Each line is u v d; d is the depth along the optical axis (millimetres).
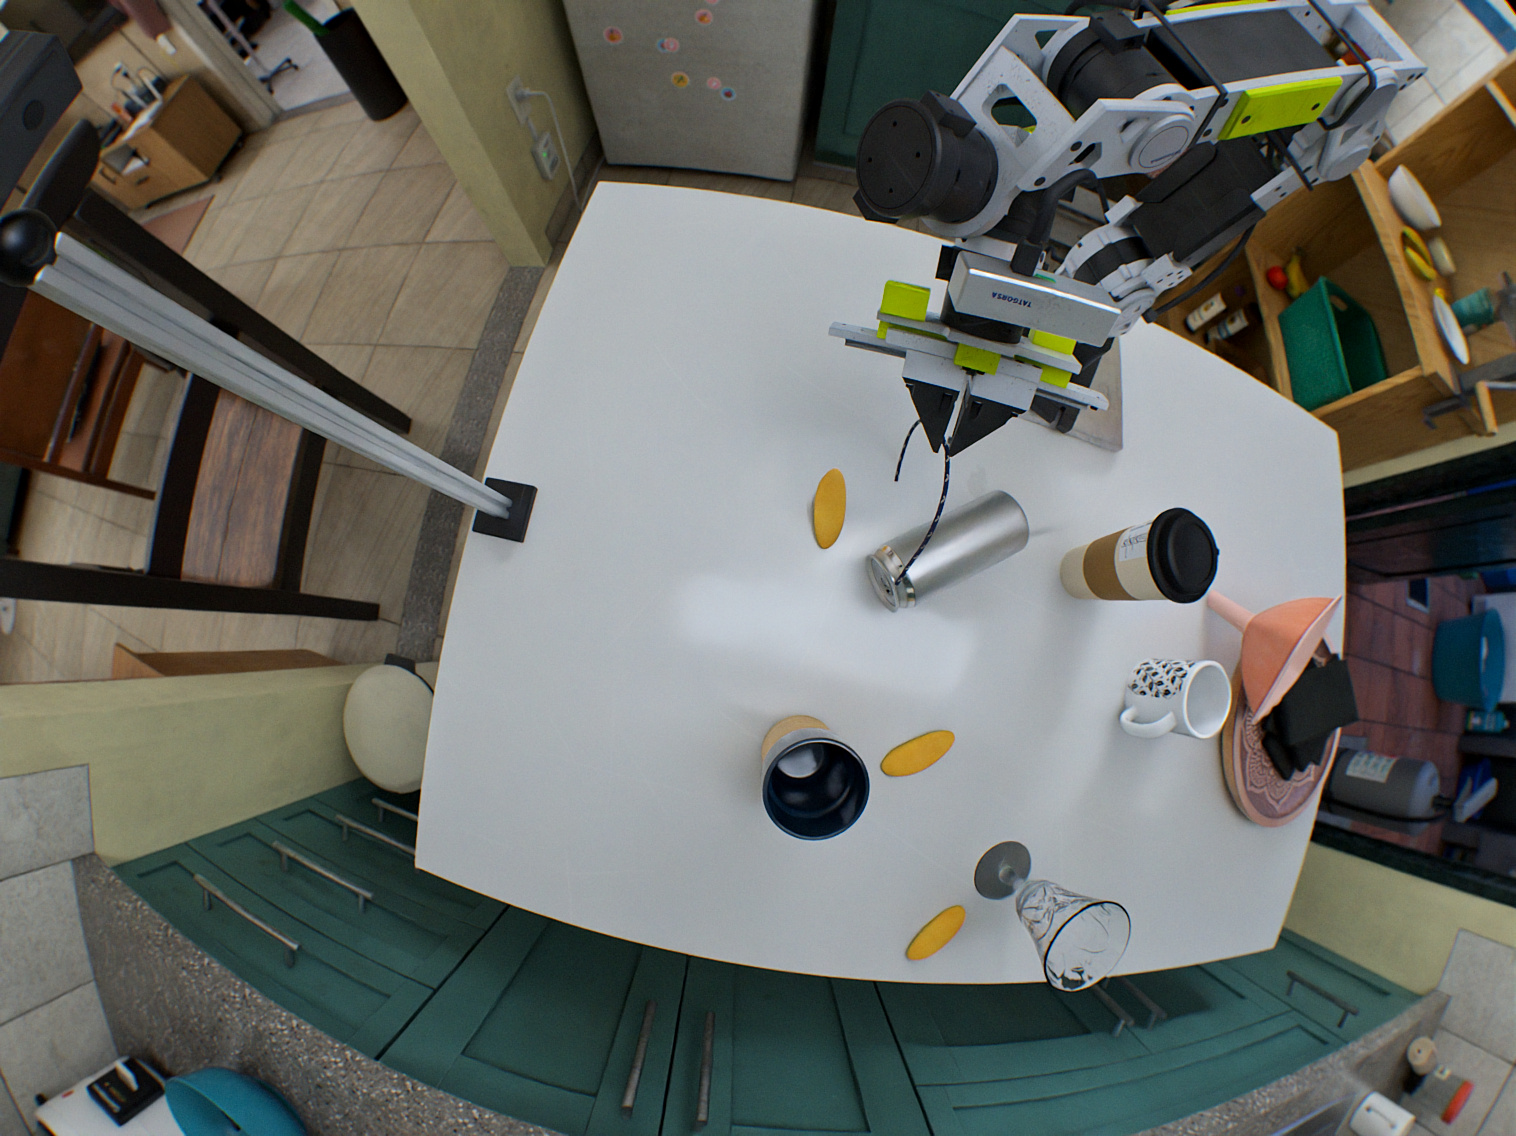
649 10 754
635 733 480
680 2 731
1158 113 133
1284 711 417
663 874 465
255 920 367
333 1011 343
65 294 71
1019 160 182
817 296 526
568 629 489
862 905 462
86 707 320
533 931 621
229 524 794
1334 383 639
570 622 490
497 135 854
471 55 654
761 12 741
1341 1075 228
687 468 505
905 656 487
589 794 473
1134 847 464
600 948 635
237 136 1339
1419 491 591
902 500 503
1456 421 423
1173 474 509
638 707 482
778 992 607
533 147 989
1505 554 526
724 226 536
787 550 497
